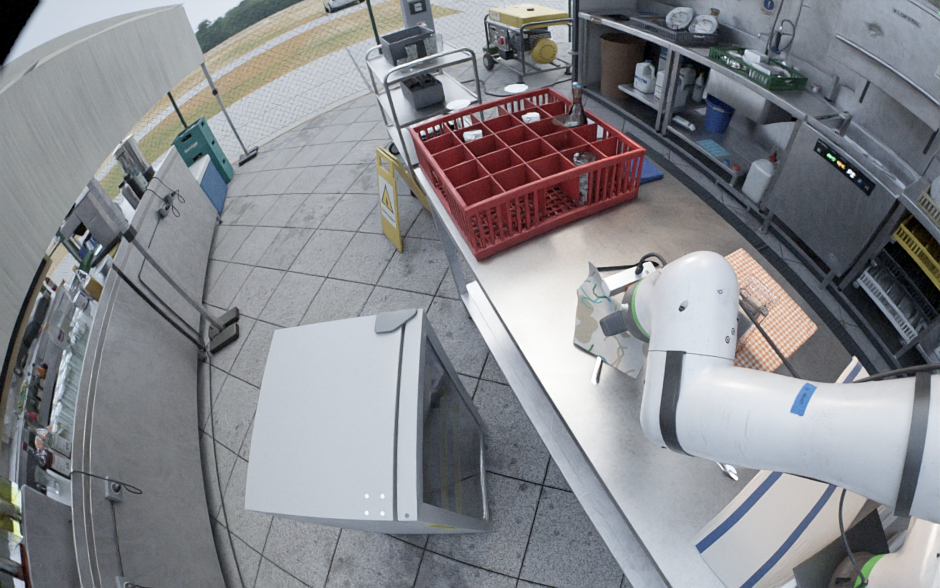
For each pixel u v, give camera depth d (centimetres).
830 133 137.5
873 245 145.9
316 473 66.1
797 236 204.5
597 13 245.9
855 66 98.4
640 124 277.2
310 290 202.2
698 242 91.5
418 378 77.1
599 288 83.4
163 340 136.9
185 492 112.9
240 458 148.9
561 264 88.2
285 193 262.0
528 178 88.3
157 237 147.0
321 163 280.4
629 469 64.1
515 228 94.1
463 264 205.7
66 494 46.5
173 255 164.4
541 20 277.0
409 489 65.1
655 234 92.9
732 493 60.4
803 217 177.8
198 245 201.8
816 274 195.5
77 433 56.7
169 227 163.0
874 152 150.9
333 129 317.2
